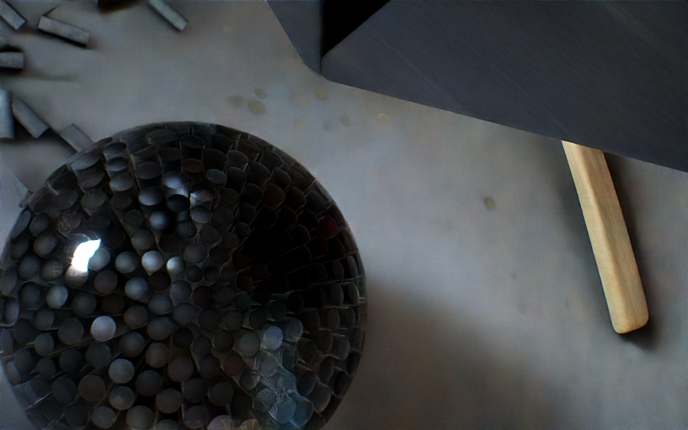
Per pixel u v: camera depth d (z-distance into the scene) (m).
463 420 0.278
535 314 0.304
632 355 0.317
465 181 0.309
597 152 0.324
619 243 0.317
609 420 0.304
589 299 0.317
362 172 0.292
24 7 0.258
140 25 0.273
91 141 0.252
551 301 0.309
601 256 0.315
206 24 0.283
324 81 0.297
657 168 0.355
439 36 0.053
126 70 0.266
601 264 0.315
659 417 0.314
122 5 0.272
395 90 0.068
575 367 0.304
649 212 0.345
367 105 0.301
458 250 0.299
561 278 0.314
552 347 0.303
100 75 0.262
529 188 0.321
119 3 0.272
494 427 0.282
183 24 0.277
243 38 0.288
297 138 0.285
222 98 0.277
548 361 0.300
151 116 0.265
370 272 0.281
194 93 0.273
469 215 0.305
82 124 0.254
